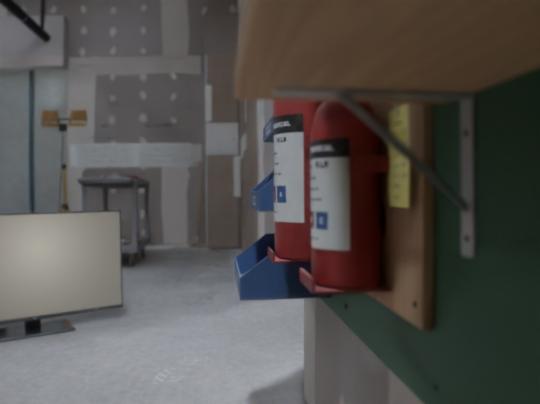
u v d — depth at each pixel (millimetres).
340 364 1036
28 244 2186
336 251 645
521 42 294
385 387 748
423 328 551
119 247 2473
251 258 1380
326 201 651
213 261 4572
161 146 5936
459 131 489
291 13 252
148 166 5922
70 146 5814
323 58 340
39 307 2216
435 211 549
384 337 722
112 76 5858
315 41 301
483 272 445
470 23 263
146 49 5900
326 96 465
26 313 2178
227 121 5577
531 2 229
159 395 1515
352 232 639
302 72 381
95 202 5859
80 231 2343
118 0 5851
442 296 531
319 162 660
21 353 1891
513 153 396
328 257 652
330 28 276
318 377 1269
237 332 2230
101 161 5858
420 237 556
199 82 5979
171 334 2198
